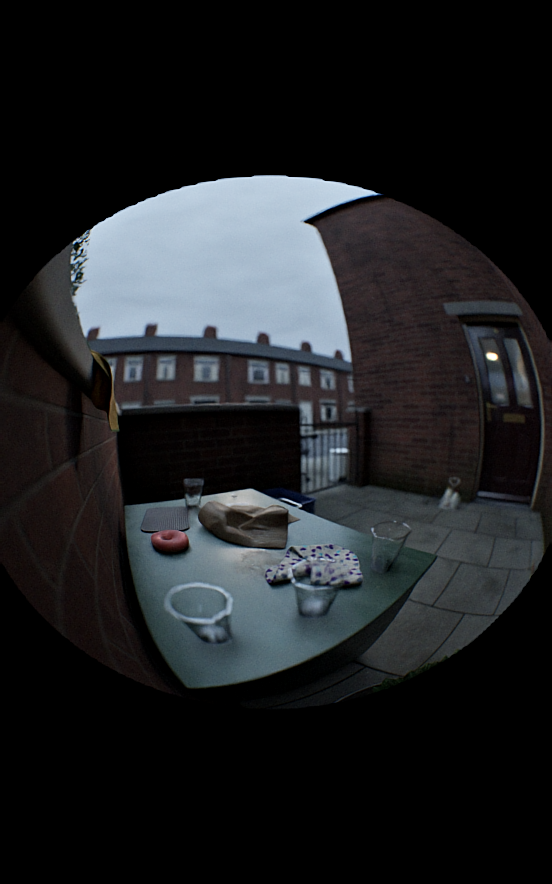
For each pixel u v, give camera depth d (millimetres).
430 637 313
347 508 1985
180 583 302
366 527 1550
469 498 1539
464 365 1467
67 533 145
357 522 1661
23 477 80
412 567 299
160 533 454
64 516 154
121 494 955
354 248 1974
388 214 965
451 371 1616
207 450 1601
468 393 1502
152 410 1351
